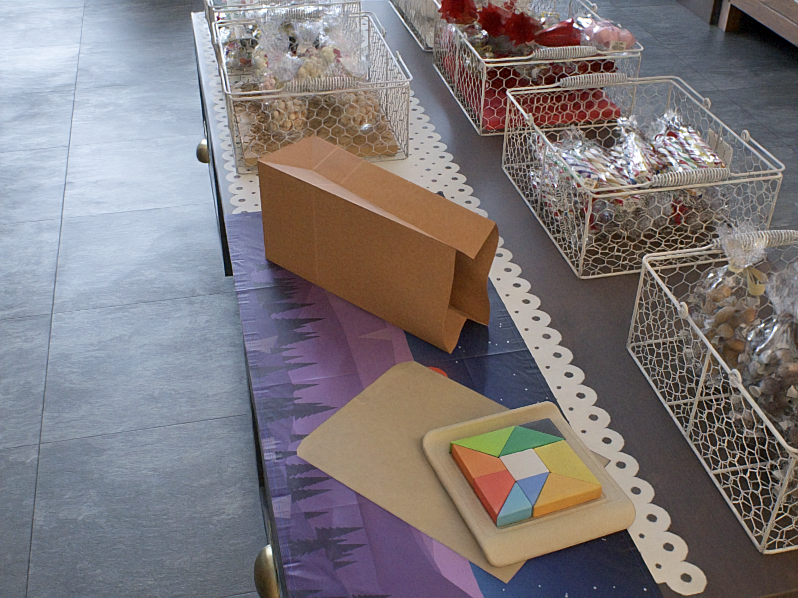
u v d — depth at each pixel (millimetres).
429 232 1214
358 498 1022
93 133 2751
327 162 1322
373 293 1262
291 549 964
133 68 3147
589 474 1011
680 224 1354
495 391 1167
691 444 1093
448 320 1235
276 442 1088
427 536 981
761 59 3318
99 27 3457
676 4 3779
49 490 1632
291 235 1328
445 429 1077
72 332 1992
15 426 1759
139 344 1963
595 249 1429
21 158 2620
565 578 940
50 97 2952
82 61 3192
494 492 988
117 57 3224
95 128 2778
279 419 1120
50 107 2892
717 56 3330
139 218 2370
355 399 1149
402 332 1259
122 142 2707
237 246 1422
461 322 1224
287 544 969
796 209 2466
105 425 1766
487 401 1150
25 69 3131
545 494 986
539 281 1363
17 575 1486
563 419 1111
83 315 2040
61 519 1581
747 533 989
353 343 1238
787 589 934
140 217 2374
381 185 1274
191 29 3450
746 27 3581
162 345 1962
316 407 1138
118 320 2028
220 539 1554
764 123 2889
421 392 1160
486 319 1271
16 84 3030
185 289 2125
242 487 1648
